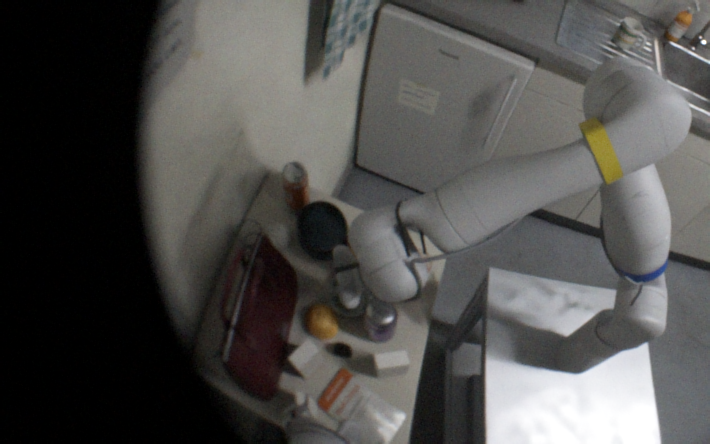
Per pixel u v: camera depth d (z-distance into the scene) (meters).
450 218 0.409
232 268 0.379
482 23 1.285
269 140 0.761
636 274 0.672
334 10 0.740
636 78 0.446
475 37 1.332
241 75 0.544
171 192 0.374
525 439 0.722
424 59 1.333
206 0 0.352
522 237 1.951
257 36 0.556
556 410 0.801
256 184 0.738
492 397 0.758
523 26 1.382
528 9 1.470
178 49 0.321
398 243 0.411
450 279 1.632
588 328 0.795
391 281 0.391
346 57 1.139
